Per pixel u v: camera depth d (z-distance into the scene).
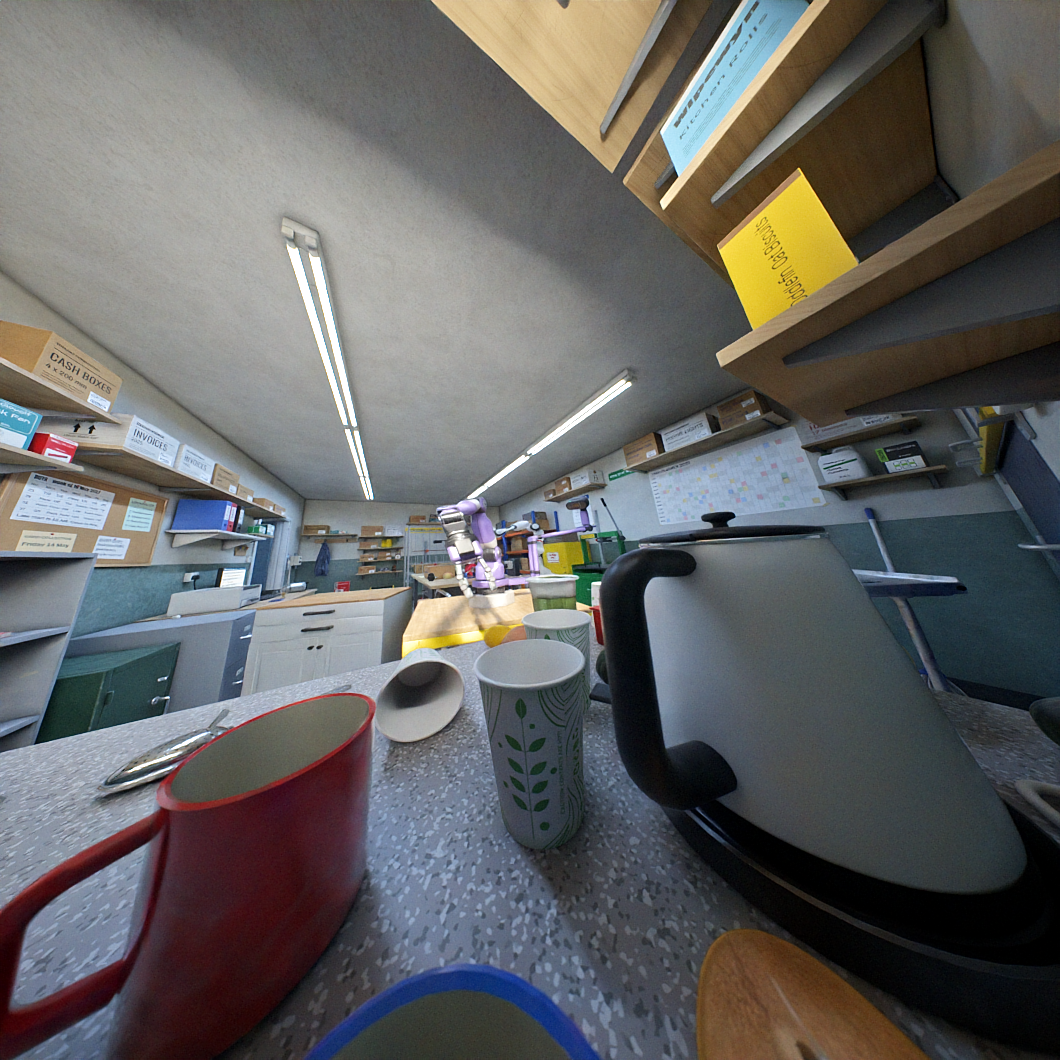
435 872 0.129
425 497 5.224
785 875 0.112
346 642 1.619
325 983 0.097
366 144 0.754
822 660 0.124
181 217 0.887
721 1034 0.069
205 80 0.641
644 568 0.139
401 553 5.287
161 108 0.676
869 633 0.128
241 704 0.299
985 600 1.228
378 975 0.098
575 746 0.152
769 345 0.236
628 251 1.067
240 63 0.622
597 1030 0.084
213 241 0.956
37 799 0.185
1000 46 0.168
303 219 0.910
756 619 0.138
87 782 0.198
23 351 0.909
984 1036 0.080
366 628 1.651
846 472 1.488
